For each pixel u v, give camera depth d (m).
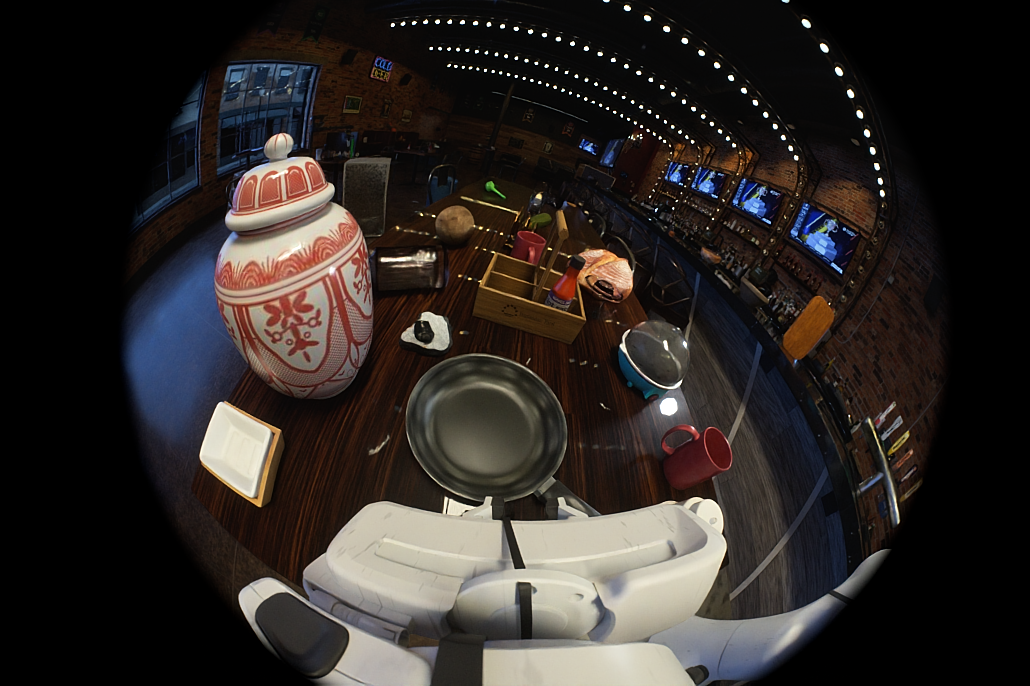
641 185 8.752
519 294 0.502
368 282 0.208
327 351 0.162
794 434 0.672
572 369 0.434
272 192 0.078
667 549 0.069
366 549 0.055
